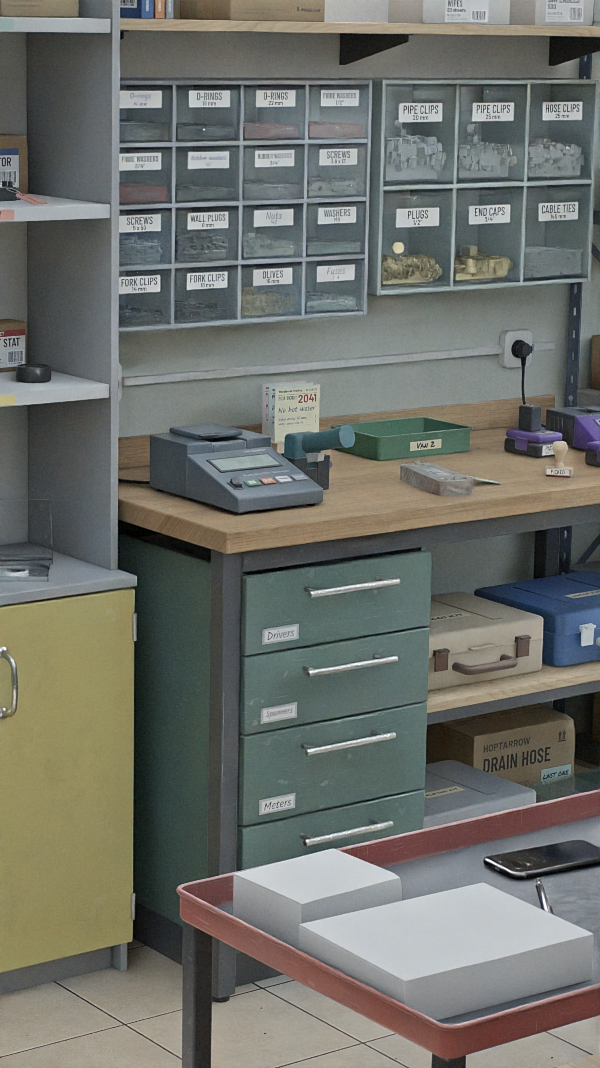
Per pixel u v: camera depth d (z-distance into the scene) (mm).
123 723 4541
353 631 4540
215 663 4403
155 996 4553
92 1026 4413
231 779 4445
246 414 5055
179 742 4604
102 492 4530
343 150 4872
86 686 4478
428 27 4841
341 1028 4426
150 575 4622
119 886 4601
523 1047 4360
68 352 4573
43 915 4511
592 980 2543
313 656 4495
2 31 4220
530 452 5087
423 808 4720
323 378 5156
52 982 4608
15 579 4435
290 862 2712
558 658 4979
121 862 4594
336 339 5158
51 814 4482
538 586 5194
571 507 4831
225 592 4364
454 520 4612
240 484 4468
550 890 2802
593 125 5280
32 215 4316
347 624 4529
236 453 4601
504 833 2982
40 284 4627
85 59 4420
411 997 2408
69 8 4342
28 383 4464
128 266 4629
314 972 2507
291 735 4497
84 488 4579
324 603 4488
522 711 5432
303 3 4704
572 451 5168
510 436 5132
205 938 2699
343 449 5099
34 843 4471
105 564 4549
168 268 4680
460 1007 2447
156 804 4691
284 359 5088
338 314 4938
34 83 4568
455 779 5069
